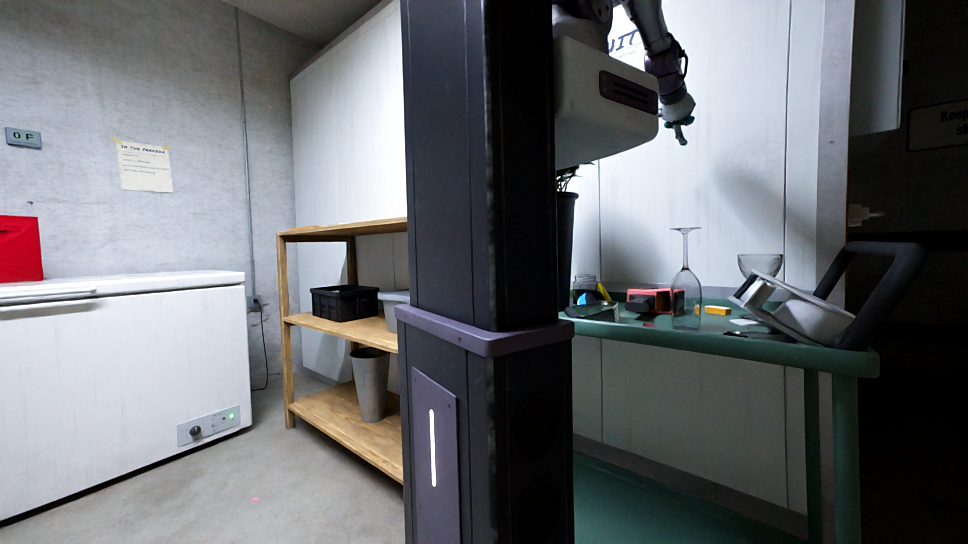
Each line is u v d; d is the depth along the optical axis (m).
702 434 1.031
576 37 0.404
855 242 0.701
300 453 1.651
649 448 1.128
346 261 2.266
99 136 1.948
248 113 2.489
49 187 1.821
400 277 1.913
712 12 0.972
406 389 0.429
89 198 1.919
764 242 0.920
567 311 0.855
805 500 0.900
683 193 1.034
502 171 0.297
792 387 0.901
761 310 0.636
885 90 0.838
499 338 0.280
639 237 1.119
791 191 0.884
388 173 1.940
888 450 1.594
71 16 1.885
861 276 2.651
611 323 0.678
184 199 2.216
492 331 0.297
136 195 2.053
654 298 0.881
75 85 1.890
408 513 0.443
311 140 2.502
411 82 0.414
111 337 1.467
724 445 0.998
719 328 0.730
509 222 0.302
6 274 1.469
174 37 2.189
